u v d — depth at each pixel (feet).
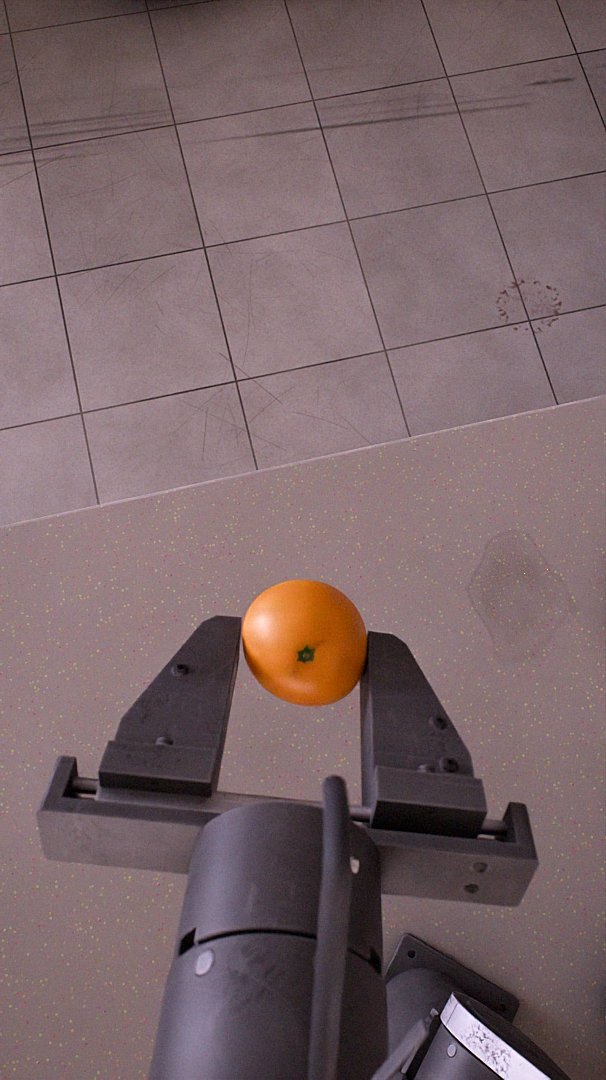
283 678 0.914
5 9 5.964
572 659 1.911
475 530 1.981
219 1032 0.551
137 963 1.716
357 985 0.598
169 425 5.205
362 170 5.735
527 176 5.774
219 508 1.971
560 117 5.909
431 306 5.488
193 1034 0.559
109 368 5.288
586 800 1.832
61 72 5.846
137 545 1.940
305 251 5.557
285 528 1.964
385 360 5.375
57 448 5.138
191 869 0.711
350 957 0.611
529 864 0.744
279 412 5.255
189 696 0.869
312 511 1.978
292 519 1.971
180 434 5.193
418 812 0.763
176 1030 0.573
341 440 5.223
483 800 0.767
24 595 1.901
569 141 5.861
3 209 5.551
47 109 5.764
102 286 5.433
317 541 1.959
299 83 5.899
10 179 5.611
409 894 0.784
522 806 0.790
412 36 6.041
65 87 5.815
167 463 5.141
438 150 5.800
